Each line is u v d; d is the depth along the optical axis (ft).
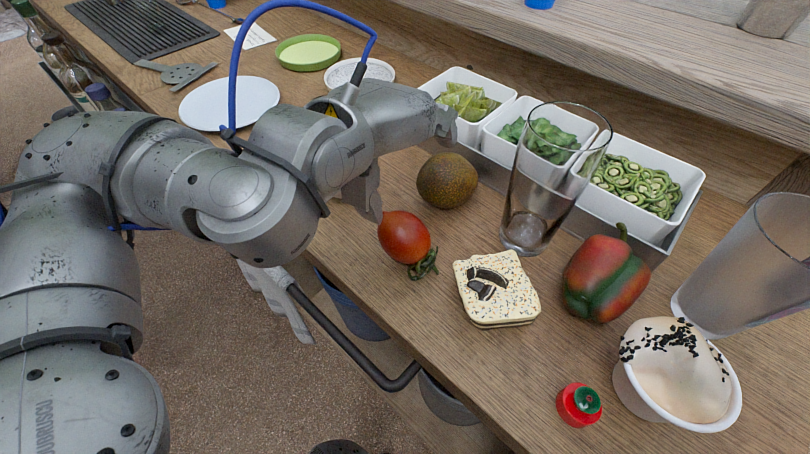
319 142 0.667
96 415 0.448
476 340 1.212
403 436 3.595
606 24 1.597
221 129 0.685
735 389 0.925
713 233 1.504
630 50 1.439
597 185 1.395
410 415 3.422
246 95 2.126
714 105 1.319
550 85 1.911
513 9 1.702
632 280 1.122
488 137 1.526
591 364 1.162
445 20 1.899
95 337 0.522
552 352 1.186
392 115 0.827
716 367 0.892
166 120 0.741
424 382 2.690
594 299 1.130
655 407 0.897
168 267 4.851
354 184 0.961
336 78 2.163
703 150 1.598
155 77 2.301
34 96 7.514
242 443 3.554
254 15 0.583
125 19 2.815
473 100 1.672
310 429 3.632
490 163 1.571
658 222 1.221
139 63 2.367
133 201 0.674
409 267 1.342
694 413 0.894
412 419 3.401
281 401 3.797
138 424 0.466
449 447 3.257
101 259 0.617
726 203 1.613
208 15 2.924
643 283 1.139
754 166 1.503
